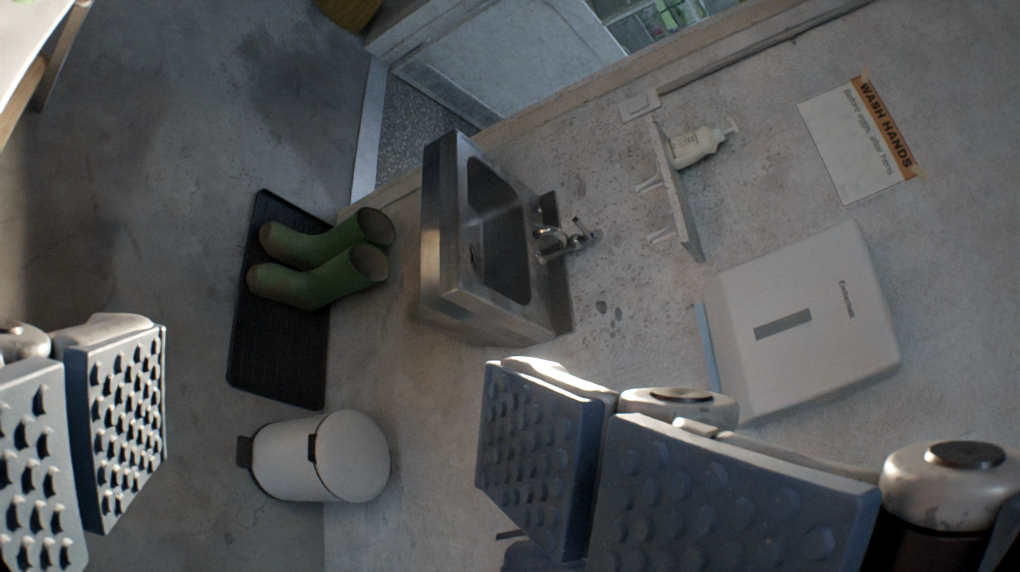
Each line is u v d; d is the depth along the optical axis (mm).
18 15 380
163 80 1508
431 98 2980
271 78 1971
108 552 819
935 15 934
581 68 2941
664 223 1216
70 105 1167
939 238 795
